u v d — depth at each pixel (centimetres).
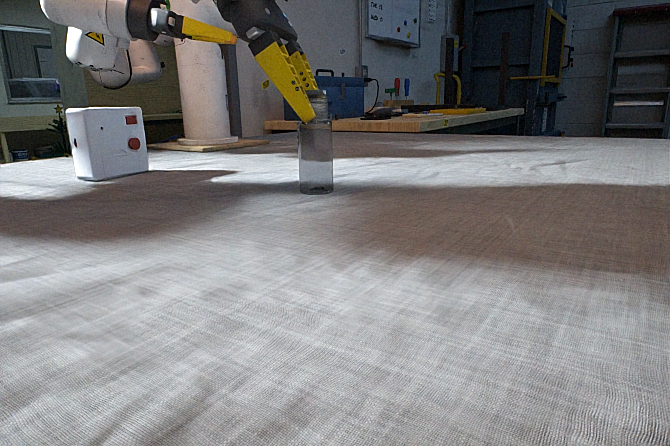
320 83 174.6
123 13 66.7
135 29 68.6
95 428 12.8
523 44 331.8
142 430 12.7
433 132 168.2
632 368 15.0
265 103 190.5
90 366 15.9
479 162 62.8
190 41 86.8
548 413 13.0
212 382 14.8
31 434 12.7
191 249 28.4
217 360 16.1
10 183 55.2
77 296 21.8
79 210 39.9
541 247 27.1
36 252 28.6
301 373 15.2
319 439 12.2
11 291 22.6
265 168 62.2
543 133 368.7
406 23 283.6
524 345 16.5
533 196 40.8
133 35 69.9
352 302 20.4
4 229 34.2
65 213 38.9
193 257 26.9
